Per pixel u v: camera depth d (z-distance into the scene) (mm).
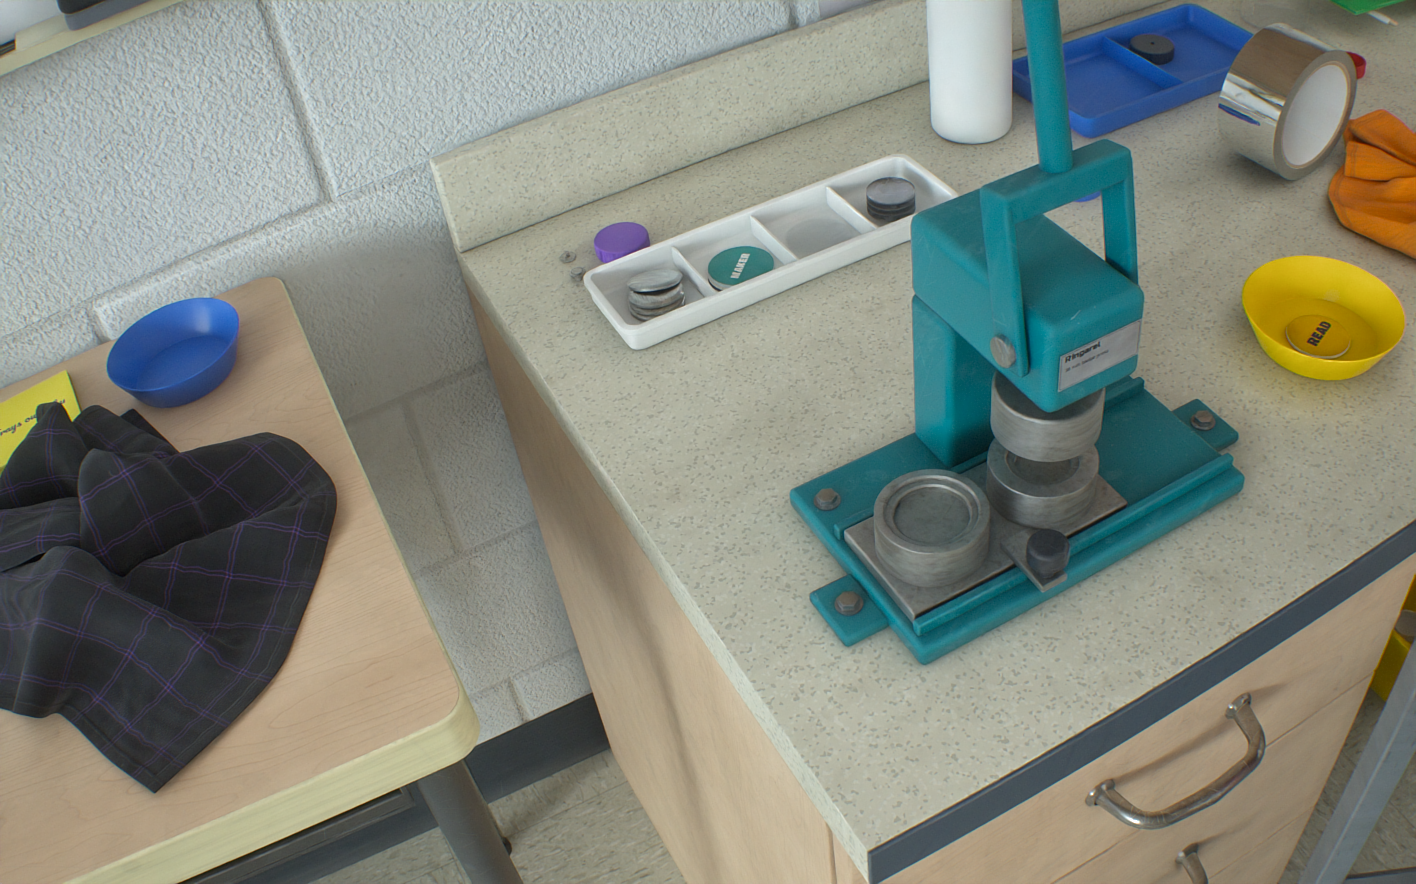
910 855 607
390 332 1050
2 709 678
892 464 749
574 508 975
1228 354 796
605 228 969
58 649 656
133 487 721
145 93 841
